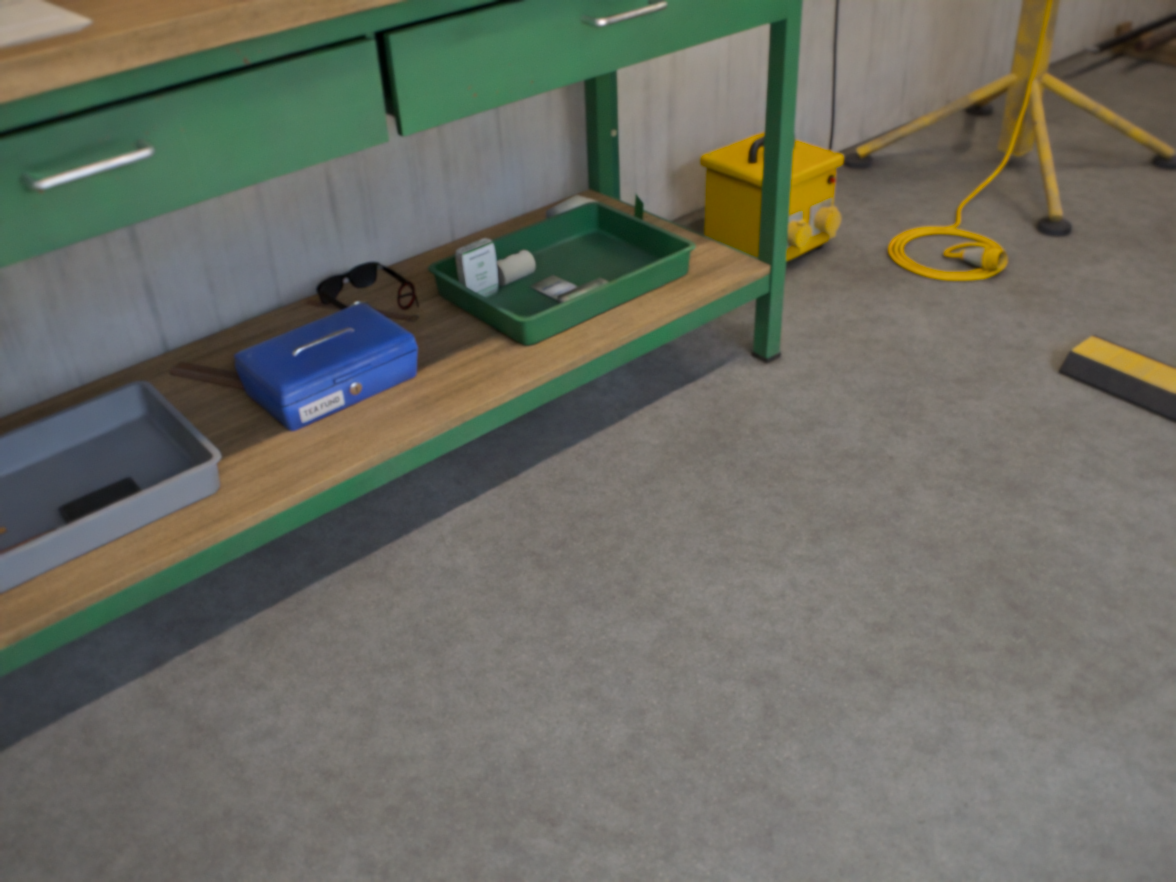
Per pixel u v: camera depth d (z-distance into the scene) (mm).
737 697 1537
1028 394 2112
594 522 1858
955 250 2616
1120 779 1395
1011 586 1690
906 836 1345
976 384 2147
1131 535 1772
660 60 2552
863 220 2769
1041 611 1644
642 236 2166
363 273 2095
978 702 1510
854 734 1476
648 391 2175
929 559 1748
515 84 1524
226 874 1340
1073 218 2736
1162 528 1782
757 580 1727
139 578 1481
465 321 1988
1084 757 1426
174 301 2016
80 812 1421
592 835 1367
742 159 2517
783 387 2167
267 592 1751
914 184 2939
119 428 1748
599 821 1383
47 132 1150
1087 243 2622
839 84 3025
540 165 2452
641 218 2215
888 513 1844
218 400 1810
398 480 1975
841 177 2995
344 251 2213
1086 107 2909
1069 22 3707
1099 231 2672
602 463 1991
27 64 1082
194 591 1759
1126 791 1380
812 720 1499
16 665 1412
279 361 1741
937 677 1550
